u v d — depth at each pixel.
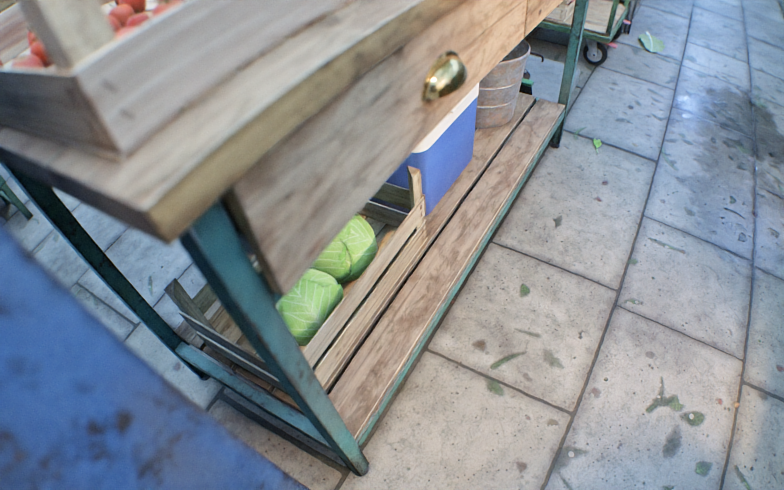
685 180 1.475
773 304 1.176
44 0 0.159
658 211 1.388
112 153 0.252
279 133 0.298
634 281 1.237
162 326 0.912
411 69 0.435
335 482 0.976
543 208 1.402
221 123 0.263
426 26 0.400
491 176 1.207
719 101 1.800
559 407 1.049
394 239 0.918
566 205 1.408
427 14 0.391
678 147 1.584
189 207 0.255
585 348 1.129
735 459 0.945
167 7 0.336
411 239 1.004
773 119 1.738
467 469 0.981
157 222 0.237
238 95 0.282
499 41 0.609
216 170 0.262
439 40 0.456
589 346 1.132
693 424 1.002
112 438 0.261
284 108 0.290
